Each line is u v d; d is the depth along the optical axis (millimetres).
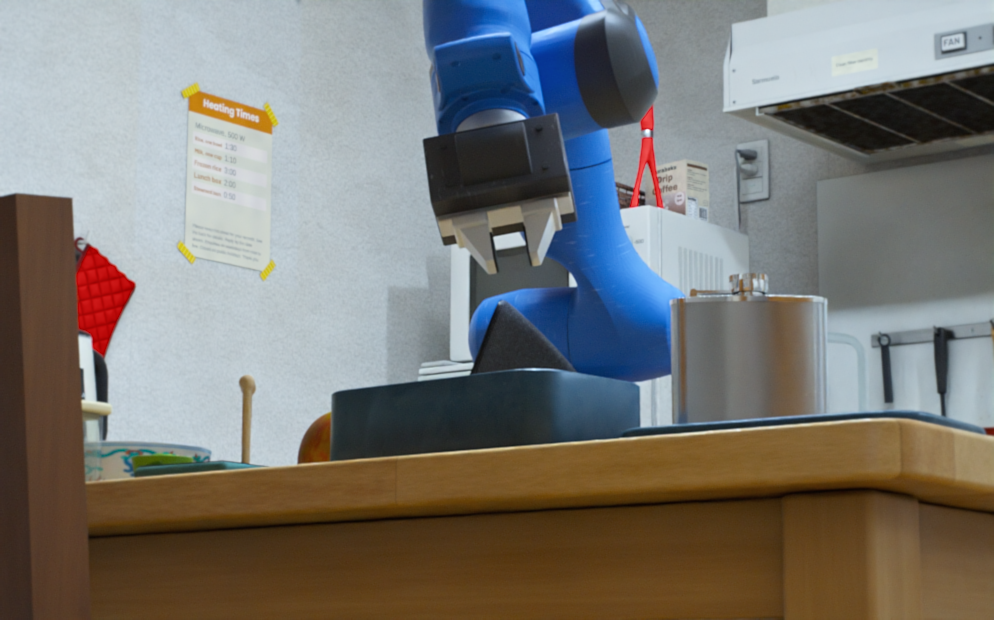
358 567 1256
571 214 1742
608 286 2366
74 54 3669
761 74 3817
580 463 1110
